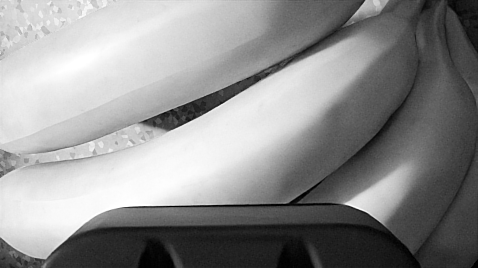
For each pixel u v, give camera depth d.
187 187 0.316
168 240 0.133
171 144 0.324
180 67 0.312
